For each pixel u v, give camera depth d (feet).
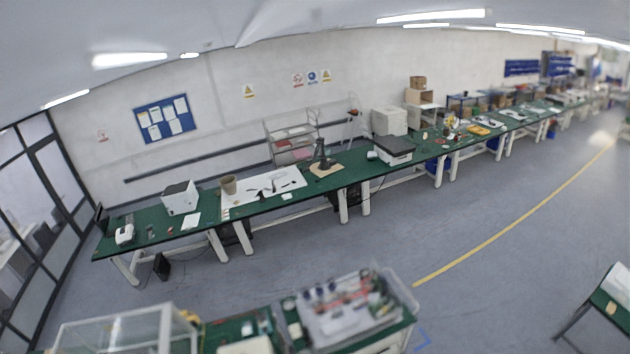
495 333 6.042
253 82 15.551
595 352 4.163
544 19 4.693
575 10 2.429
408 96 19.301
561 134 16.934
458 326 6.615
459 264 8.728
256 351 4.257
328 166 11.372
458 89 21.790
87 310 7.920
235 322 5.337
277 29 4.813
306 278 9.347
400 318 4.965
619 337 4.084
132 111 13.355
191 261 10.624
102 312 7.927
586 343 4.539
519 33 21.354
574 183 11.247
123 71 7.874
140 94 13.180
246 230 10.669
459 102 22.558
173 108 14.347
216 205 9.900
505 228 9.758
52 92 4.346
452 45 19.360
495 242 9.230
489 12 3.894
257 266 10.125
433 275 8.558
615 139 14.799
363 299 5.188
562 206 9.979
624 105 22.759
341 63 16.988
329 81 17.300
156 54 4.929
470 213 11.072
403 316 5.024
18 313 5.703
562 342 4.943
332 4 2.206
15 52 0.933
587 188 10.591
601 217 8.546
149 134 14.417
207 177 17.278
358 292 5.369
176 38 3.801
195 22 2.776
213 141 16.321
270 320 5.351
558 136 16.680
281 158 15.562
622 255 6.431
